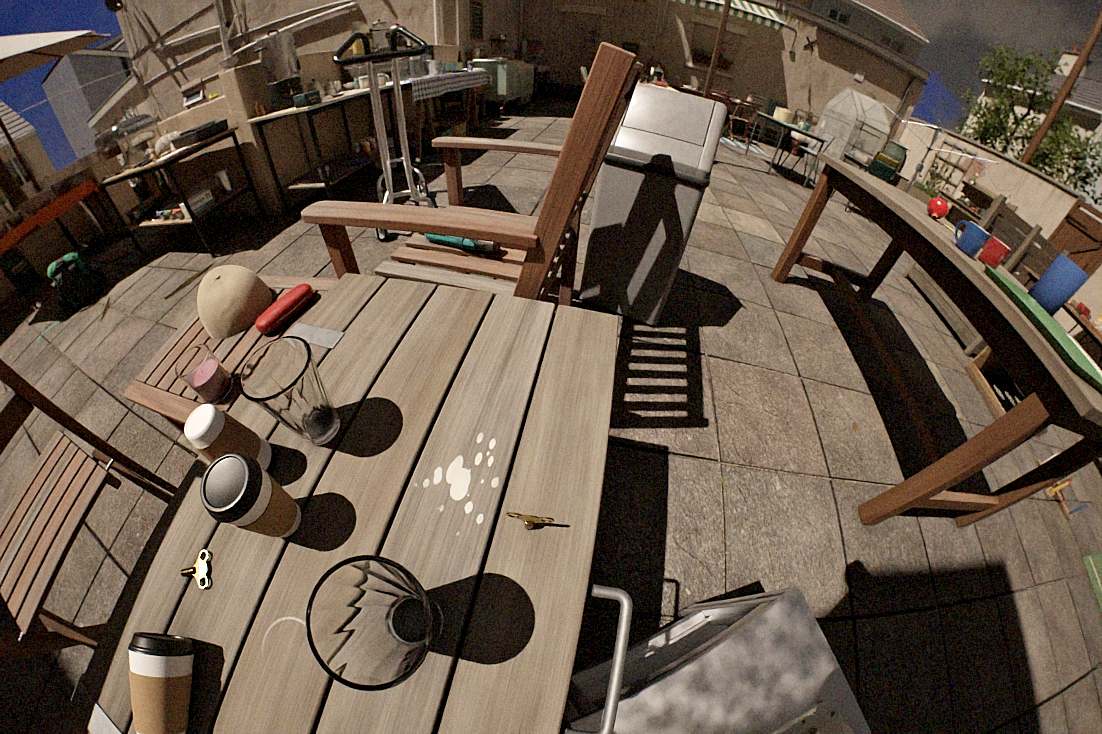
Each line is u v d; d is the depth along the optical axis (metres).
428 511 0.322
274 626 0.223
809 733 0.211
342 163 2.131
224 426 0.263
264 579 0.250
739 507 0.851
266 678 0.189
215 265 1.590
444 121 3.212
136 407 0.903
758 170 3.662
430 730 0.188
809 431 1.026
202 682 0.166
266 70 1.284
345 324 0.494
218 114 1.419
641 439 0.997
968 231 0.522
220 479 0.215
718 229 2.068
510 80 4.128
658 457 0.959
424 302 0.537
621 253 1.163
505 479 0.354
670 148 0.855
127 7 2.239
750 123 4.860
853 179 0.967
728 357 1.248
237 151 1.568
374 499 0.324
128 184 1.941
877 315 1.605
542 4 4.973
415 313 0.517
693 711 0.277
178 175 1.813
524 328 0.504
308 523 0.297
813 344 1.347
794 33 4.074
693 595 0.698
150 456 0.788
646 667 0.490
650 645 0.526
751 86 5.234
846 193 1.070
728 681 0.297
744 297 1.540
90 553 0.516
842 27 3.546
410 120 3.207
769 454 0.966
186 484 0.296
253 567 0.255
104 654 0.140
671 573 0.738
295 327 0.483
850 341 1.394
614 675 0.230
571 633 0.253
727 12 2.164
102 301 1.376
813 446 0.984
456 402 0.412
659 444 0.987
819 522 0.803
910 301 1.831
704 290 1.550
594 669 0.498
